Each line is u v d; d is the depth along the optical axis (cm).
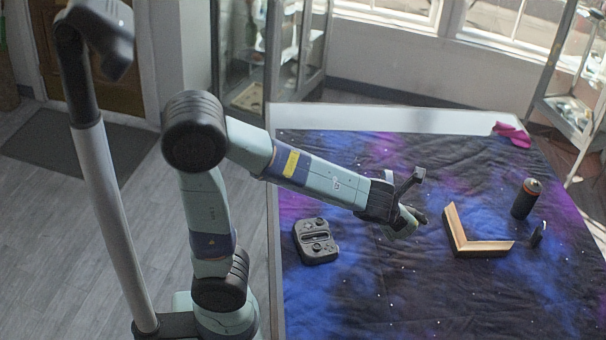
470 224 128.9
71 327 178.7
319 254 112.6
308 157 77.1
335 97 336.7
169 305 195.1
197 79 288.1
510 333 101.2
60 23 50.4
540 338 99.9
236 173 265.1
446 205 134.2
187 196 73.0
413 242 122.2
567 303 108.2
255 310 110.2
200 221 77.2
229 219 79.9
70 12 47.9
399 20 307.0
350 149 150.6
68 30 51.4
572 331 101.2
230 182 259.0
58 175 249.6
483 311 106.1
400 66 320.6
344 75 336.1
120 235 77.4
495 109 322.4
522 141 163.7
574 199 273.1
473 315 105.1
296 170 75.6
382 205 84.8
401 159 149.0
